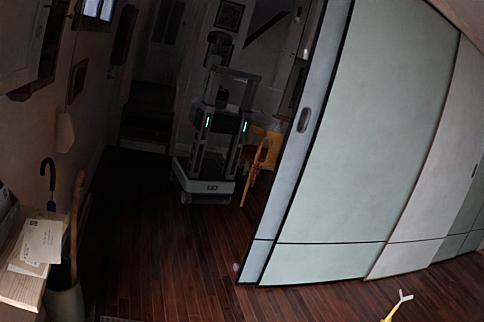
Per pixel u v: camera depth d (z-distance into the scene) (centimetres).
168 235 215.1
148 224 220.2
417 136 171.6
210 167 292.6
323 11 128.5
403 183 184.0
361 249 198.0
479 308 181.8
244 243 232.7
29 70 51.4
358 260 202.6
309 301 182.2
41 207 112.3
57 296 88.7
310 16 352.6
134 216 223.9
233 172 272.0
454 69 156.8
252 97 251.1
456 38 151.8
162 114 338.7
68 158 160.1
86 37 142.8
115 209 223.9
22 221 63.5
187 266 188.7
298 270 187.3
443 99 167.2
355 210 179.4
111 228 200.0
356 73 142.6
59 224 68.7
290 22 419.3
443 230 226.0
